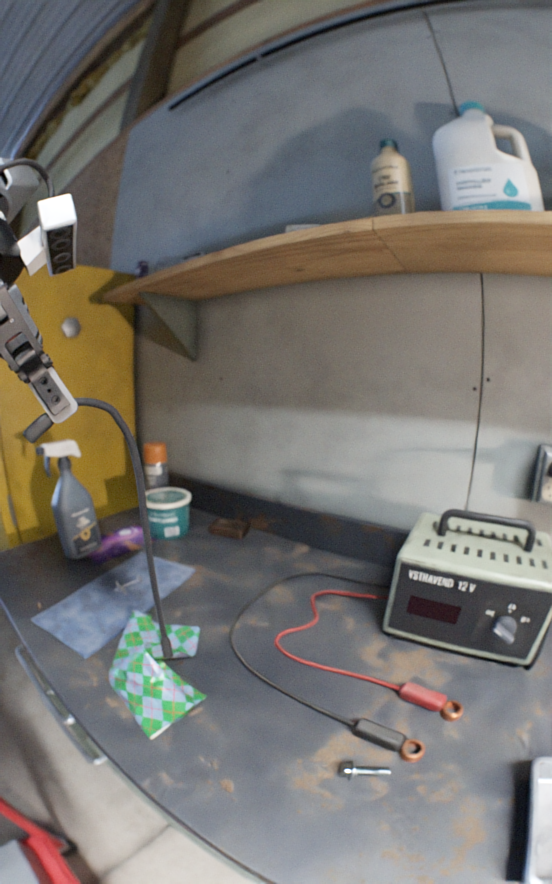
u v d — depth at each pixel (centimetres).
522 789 16.7
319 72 52.3
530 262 38.3
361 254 48.8
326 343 68.8
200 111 74.7
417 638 42.5
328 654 43.3
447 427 58.0
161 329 97.2
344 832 17.1
